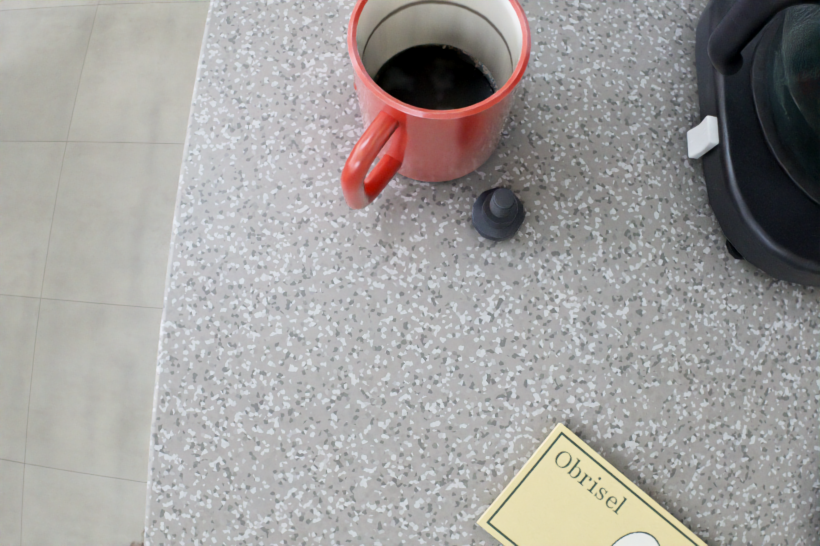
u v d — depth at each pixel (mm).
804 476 386
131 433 1283
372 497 387
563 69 436
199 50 1433
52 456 1273
